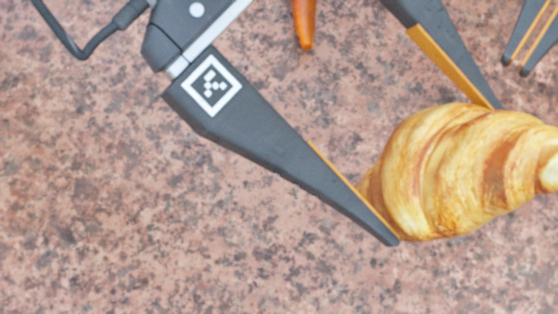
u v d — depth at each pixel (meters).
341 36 0.748
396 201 0.469
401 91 0.736
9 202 0.690
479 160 0.450
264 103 0.463
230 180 0.705
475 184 0.449
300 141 0.467
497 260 0.696
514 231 0.704
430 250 0.696
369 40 0.748
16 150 0.703
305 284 0.683
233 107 0.459
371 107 0.730
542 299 0.689
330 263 0.689
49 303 0.668
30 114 0.713
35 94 0.718
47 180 0.697
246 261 0.686
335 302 0.680
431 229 0.467
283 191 0.704
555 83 0.746
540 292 0.690
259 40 0.743
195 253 0.686
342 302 0.680
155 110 0.719
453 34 0.491
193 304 0.674
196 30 0.456
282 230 0.695
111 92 0.722
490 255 0.697
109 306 0.670
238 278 0.681
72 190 0.695
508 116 0.457
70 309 0.667
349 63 0.741
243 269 0.684
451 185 0.454
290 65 0.738
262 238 0.692
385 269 0.690
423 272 0.691
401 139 0.479
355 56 0.743
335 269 0.688
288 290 0.681
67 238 0.684
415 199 0.465
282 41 0.744
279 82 0.732
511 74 0.746
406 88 0.737
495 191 0.444
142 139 0.711
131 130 0.713
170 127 0.716
